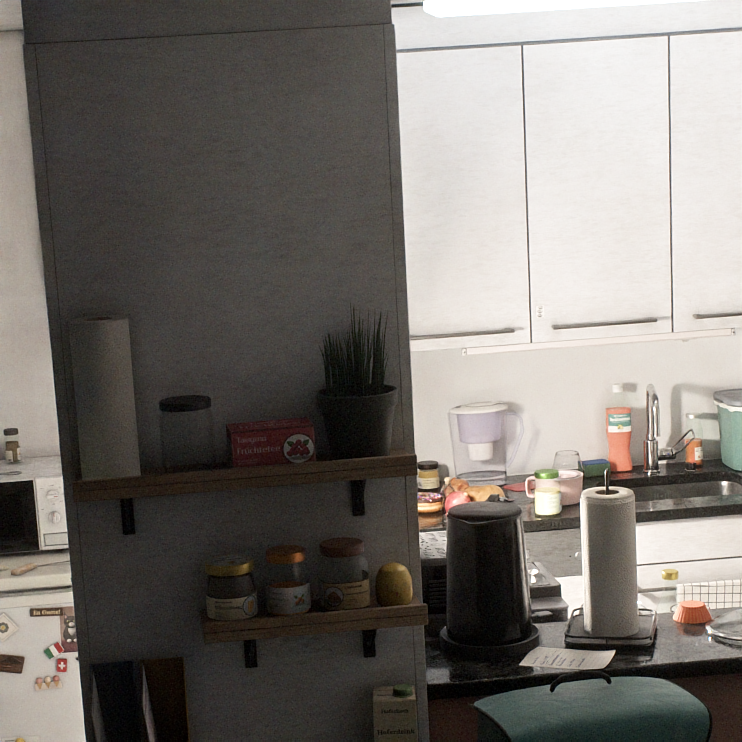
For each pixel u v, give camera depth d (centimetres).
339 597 284.0
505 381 541.3
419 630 297.4
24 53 272.8
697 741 272.2
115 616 291.7
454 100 489.4
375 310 286.0
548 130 493.6
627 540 312.9
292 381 286.9
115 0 272.9
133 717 292.1
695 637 316.4
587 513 313.3
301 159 280.1
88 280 280.5
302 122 279.0
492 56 488.1
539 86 491.0
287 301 284.3
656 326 507.7
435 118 489.9
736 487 532.7
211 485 274.6
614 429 539.4
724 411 536.0
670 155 499.3
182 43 274.8
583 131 494.6
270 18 275.8
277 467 275.1
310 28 277.1
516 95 490.8
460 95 489.3
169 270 281.4
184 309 282.9
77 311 281.3
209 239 281.1
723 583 495.5
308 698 297.8
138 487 273.6
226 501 289.8
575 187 497.5
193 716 296.4
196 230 280.6
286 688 297.1
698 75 494.8
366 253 284.0
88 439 275.4
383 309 286.1
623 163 497.5
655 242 502.9
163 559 290.6
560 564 493.8
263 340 285.1
